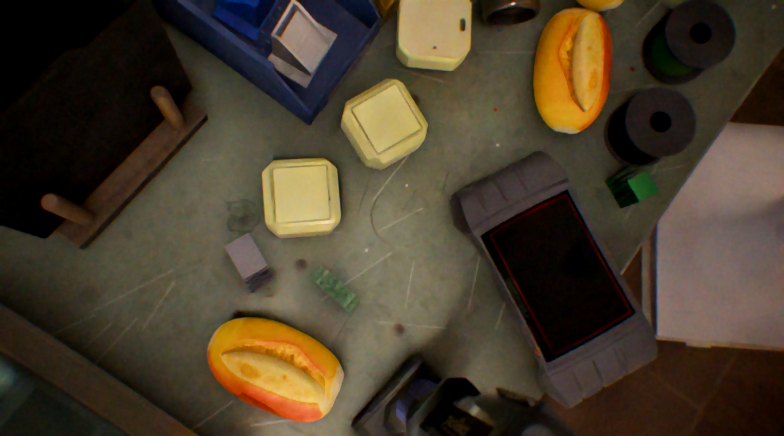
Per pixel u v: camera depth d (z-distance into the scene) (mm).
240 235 651
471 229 644
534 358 673
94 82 488
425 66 684
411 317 662
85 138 536
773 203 940
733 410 1555
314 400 591
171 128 641
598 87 671
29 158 489
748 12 760
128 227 638
